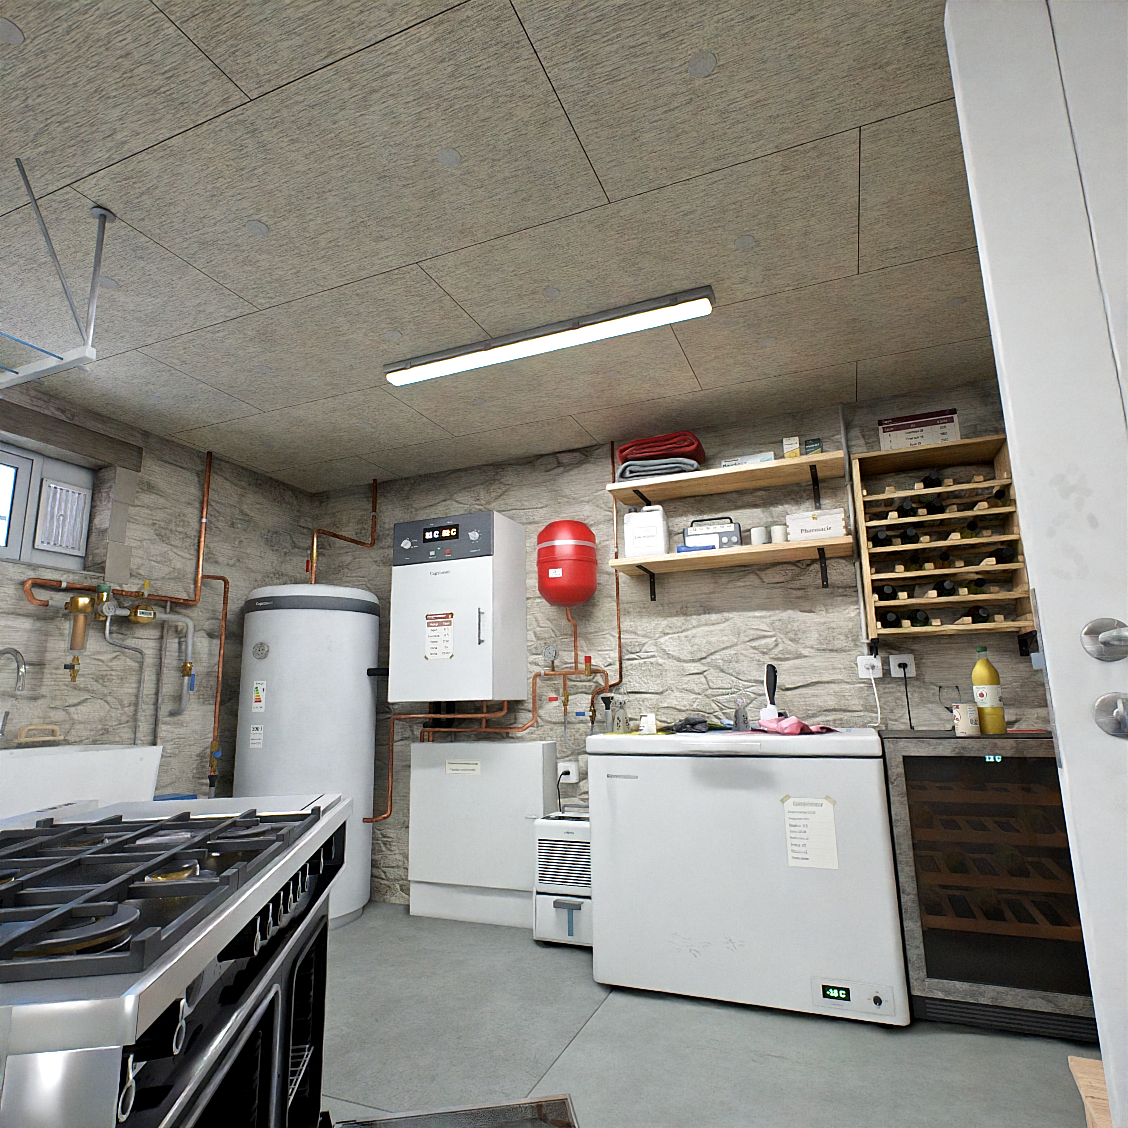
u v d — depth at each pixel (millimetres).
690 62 1382
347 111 1481
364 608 3390
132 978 525
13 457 2742
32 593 2597
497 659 3112
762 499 3088
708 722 2728
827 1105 1676
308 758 3093
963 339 2495
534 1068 1873
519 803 3115
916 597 2781
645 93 1452
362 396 2853
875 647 2664
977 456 2709
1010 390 895
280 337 2383
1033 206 920
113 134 1527
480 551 3183
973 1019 2019
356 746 3253
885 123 1542
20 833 1049
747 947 2193
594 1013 2196
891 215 1839
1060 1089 1722
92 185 1674
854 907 2098
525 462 3598
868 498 2680
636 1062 1892
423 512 3797
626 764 2444
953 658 2694
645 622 3201
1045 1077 1776
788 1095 1721
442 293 2147
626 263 2018
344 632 3279
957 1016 2035
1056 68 937
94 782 2247
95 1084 481
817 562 2951
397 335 2382
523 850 3070
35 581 2626
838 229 1890
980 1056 1885
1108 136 896
